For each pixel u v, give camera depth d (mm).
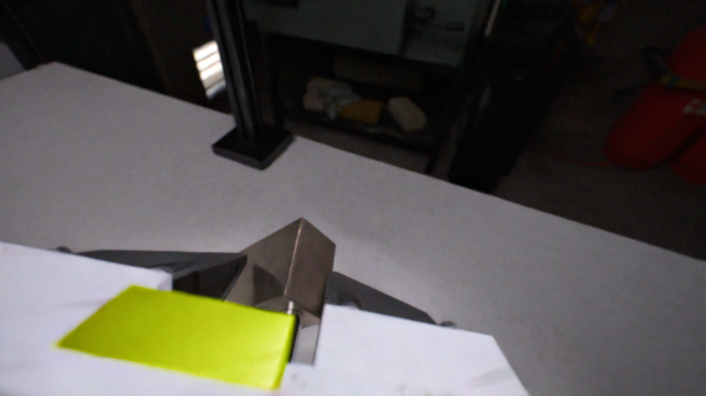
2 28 382
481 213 267
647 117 1563
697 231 1428
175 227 243
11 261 67
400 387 54
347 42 1194
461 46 1176
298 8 1178
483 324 198
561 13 1155
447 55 1216
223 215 253
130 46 1351
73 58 1193
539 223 261
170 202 261
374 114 1632
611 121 1885
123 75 1390
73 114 349
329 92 1723
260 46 2063
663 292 220
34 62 421
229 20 222
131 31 1302
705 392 176
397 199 274
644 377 180
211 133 334
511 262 232
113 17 1276
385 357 61
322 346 61
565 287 219
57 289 62
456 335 72
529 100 1111
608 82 1761
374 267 224
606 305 211
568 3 1127
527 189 1585
